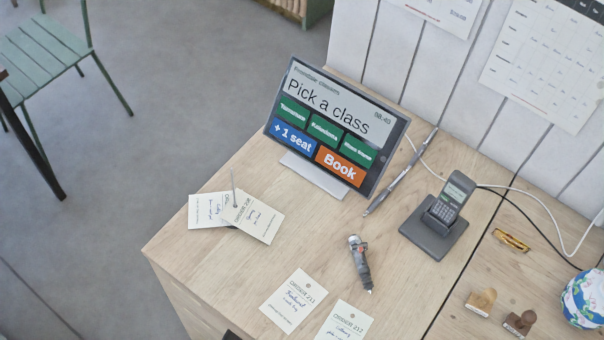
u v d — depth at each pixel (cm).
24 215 189.2
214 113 221.8
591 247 95.5
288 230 93.9
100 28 248.1
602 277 80.8
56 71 170.7
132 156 207.3
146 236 188.5
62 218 189.8
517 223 97.5
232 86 230.8
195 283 87.2
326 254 91.8
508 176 103.5
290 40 249.4
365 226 95.3
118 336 167.4
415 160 102.8
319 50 246.8
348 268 90.5
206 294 86.3
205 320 102.5
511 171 104.4
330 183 98.9
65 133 211.6
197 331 123.0
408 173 102.3
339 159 92.5
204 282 87.4
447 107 103.6
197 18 254.9
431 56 96.5
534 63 82.5
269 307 85.7
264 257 90.7
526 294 89.5
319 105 91.0
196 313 103.2
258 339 82.7
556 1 72.0
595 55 73.8
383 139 87.2
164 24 251.4
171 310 174.0
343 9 101.7
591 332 85.8
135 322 170.6
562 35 75.3
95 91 225.1
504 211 98.8
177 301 107.3
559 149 92.1
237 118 221.0
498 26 82.3
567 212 99.6
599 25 70.0
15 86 166.2
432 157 104.8
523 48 81.8
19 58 173.5
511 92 89.9
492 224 97.1
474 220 97.3
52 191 189.6
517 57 83.9
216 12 258.1
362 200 98.2
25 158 203.5
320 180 99.2
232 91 229.2
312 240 93.1
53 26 183.4
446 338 84.4
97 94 224.2
